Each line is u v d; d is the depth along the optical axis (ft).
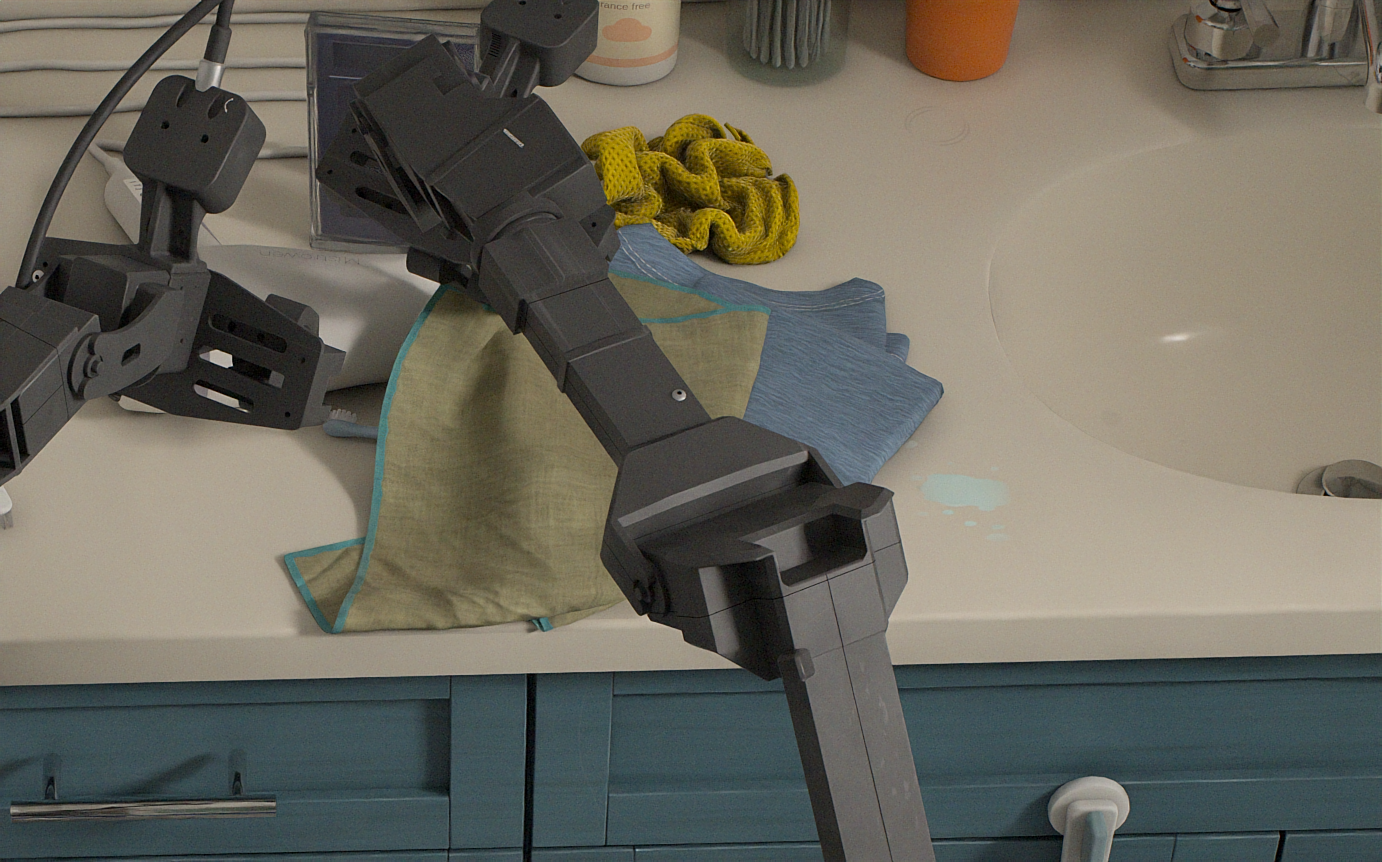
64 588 6.561
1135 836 6.930
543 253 5.773
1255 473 7.364
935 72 7.458
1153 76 7.450
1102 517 6.592
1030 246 7.263
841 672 5.346
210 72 5.545
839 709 5.356
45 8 7.674
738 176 7.213
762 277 7.070
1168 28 7.556
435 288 6.755
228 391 5.733
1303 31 7.390
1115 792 6.806
